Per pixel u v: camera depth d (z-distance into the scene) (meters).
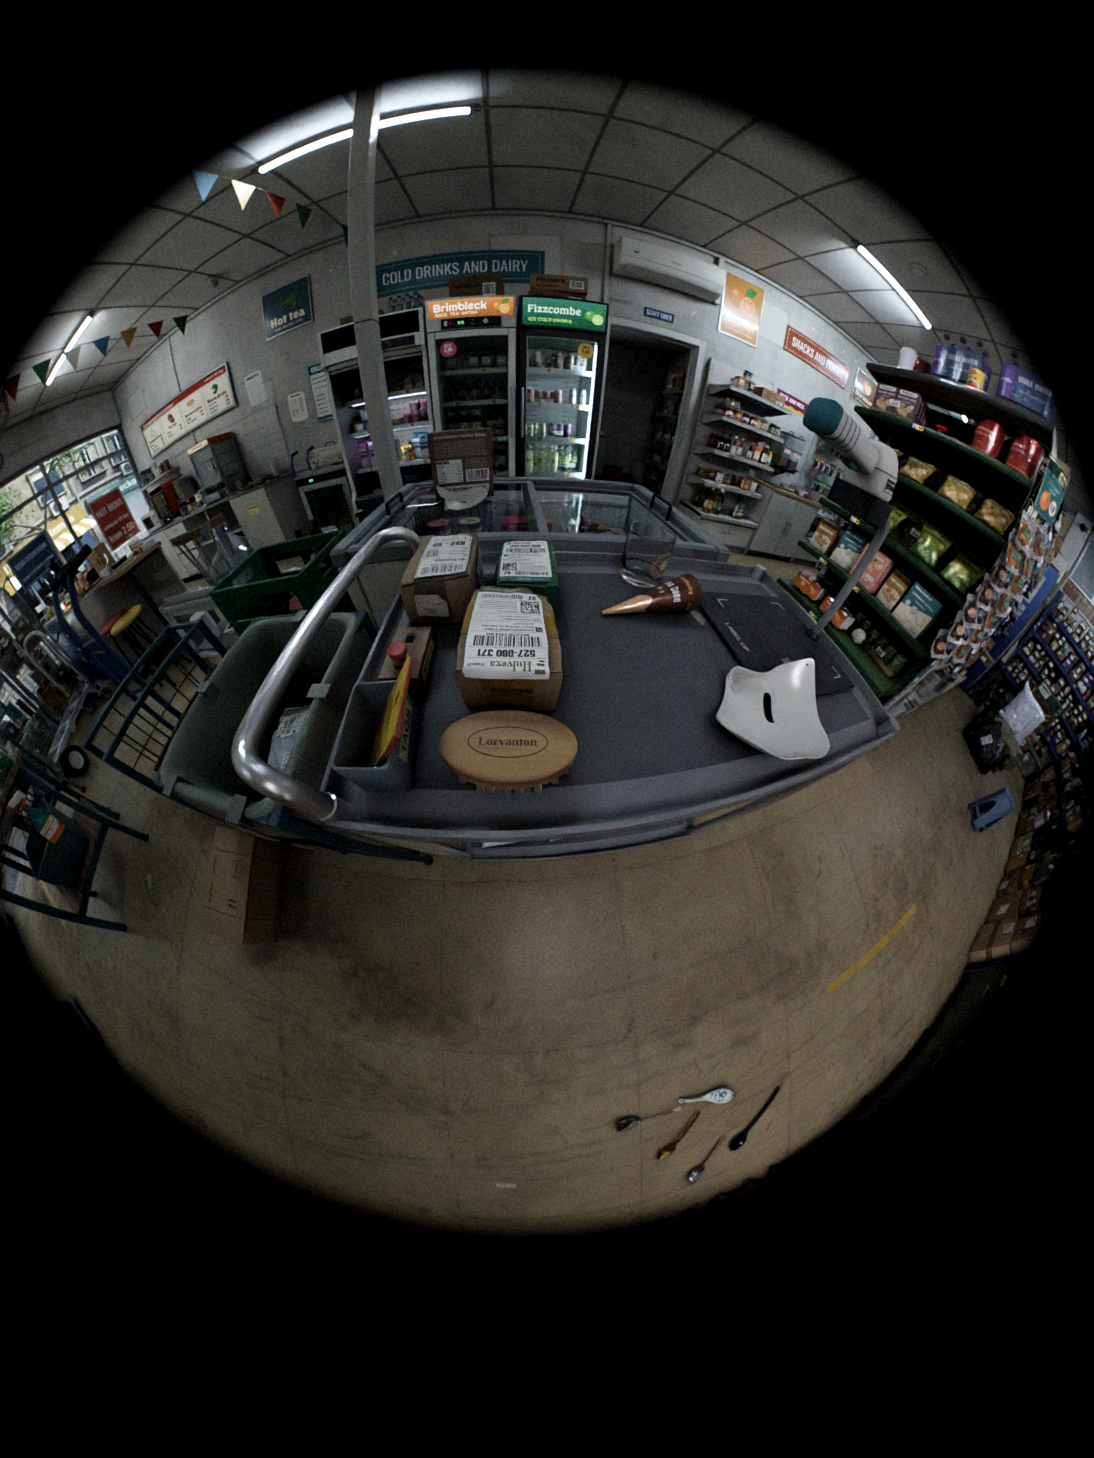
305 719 0.353
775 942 0.502
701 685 0.306
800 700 0.262
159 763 0.347
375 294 0.440
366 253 0.299
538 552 0.399
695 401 1.891
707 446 2.124
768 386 1.588
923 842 0.495
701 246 0.712
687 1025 0.372
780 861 0.714
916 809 0.636
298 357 1.339
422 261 0.951
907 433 0.423
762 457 1.940
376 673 0.310
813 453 1.990
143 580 1.118
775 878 0.673
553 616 0.285
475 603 0.286
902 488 0.620
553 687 0.249
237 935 0.379
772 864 0.714
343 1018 0.367
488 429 0.671
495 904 0.715
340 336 1.019
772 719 0.268
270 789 0.138
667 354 3.141
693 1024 0.369
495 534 0.568
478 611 0.276
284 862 0.706
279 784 0.143
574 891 0.746
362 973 0.499
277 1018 0.285
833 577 1.231
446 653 0.337
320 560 0.661
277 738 0.469
